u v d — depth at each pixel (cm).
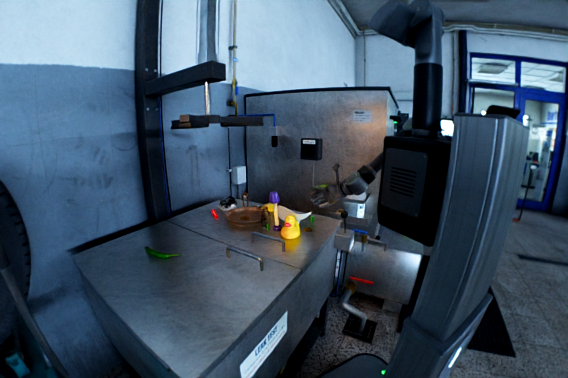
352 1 311.6
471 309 38.0
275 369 68.8
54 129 67.9
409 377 38.7
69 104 71.1
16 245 36.8
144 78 89.0
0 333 31.4
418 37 40.4
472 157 28.5
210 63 67.8
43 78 60.2
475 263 29.1
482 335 107.8
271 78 189.8
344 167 137.6
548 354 79.4
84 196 82.4
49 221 70.1
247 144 171.3
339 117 132.3
